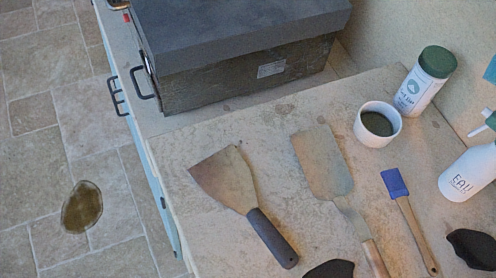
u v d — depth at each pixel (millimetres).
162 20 788
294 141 767
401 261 686
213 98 947
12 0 2142
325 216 715
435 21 808
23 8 2119
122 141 1760
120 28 1086
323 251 681
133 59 1034
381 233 709
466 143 834
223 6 827
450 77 819
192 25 789
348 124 826
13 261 1441
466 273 685
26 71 1900
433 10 804
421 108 827
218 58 827
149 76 910
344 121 829
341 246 689
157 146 752
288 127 806
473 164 671
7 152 1668
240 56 861
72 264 1465
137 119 941
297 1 861
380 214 729
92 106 1837
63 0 2178
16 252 1460
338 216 718
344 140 804
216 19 805
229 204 696
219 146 766
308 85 1051
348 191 743
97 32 2078
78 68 1942
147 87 992
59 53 1979
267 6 842
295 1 860
